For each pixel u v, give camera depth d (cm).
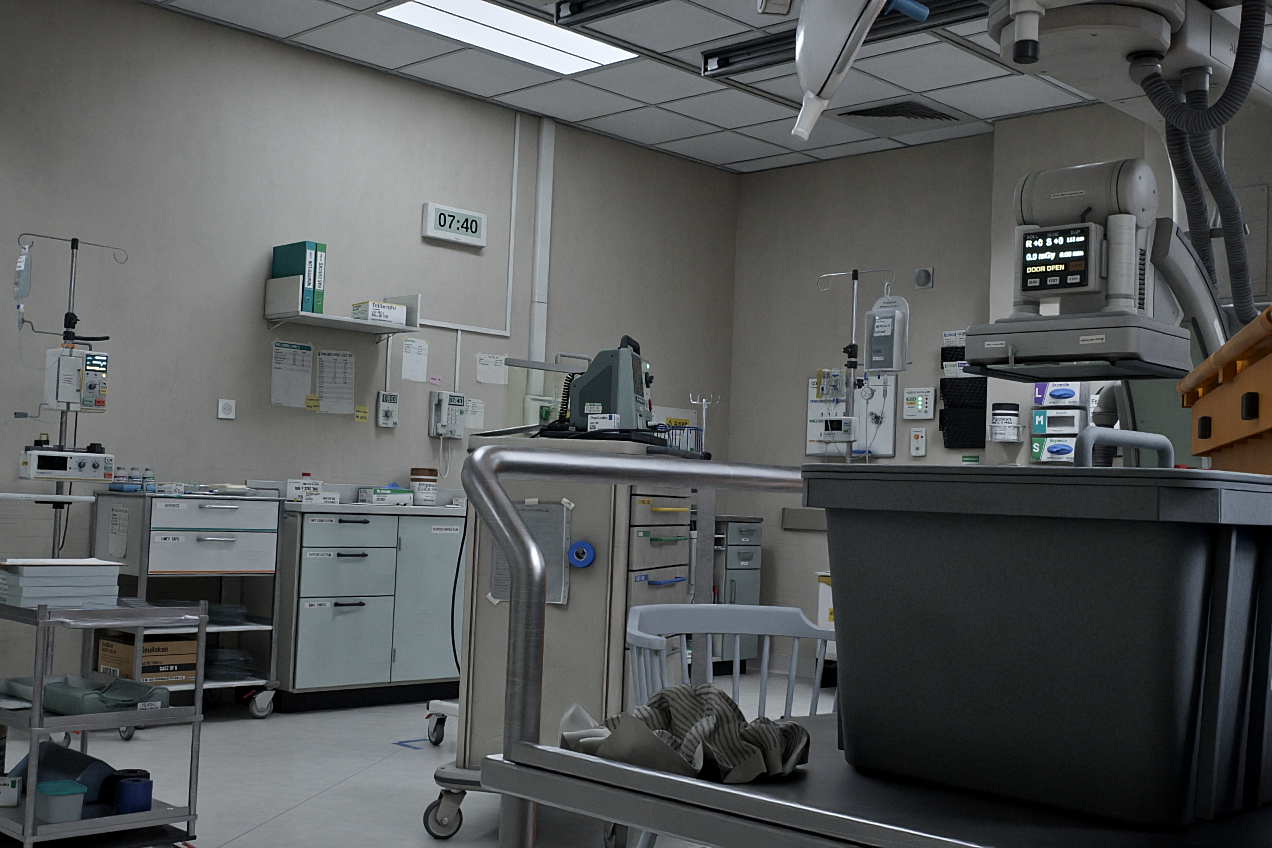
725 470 122.9
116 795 355.4
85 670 394.8
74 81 597.2
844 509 98.0
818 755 103.5
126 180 613.1
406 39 656.0
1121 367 444.8
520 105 759.3
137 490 582.7
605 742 92.0
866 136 793.2
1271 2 559.7
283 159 667.5
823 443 836.3
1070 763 86.0
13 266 578.9
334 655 631.2
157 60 623.4
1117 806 83.9
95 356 538.6
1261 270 555.5
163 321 624.7
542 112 771.5
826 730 115.3
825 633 309.2
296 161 672.4
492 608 408.2
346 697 644.3
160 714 345.6
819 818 78.1
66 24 594.9
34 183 585.1
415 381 720.2
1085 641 85.2
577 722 99.2
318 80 681.2
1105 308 460.8
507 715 97.5
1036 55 400.3
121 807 346.1
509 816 96.8
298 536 621.1
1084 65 493.0
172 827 358.6
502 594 407.2
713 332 879.7
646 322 838.1
